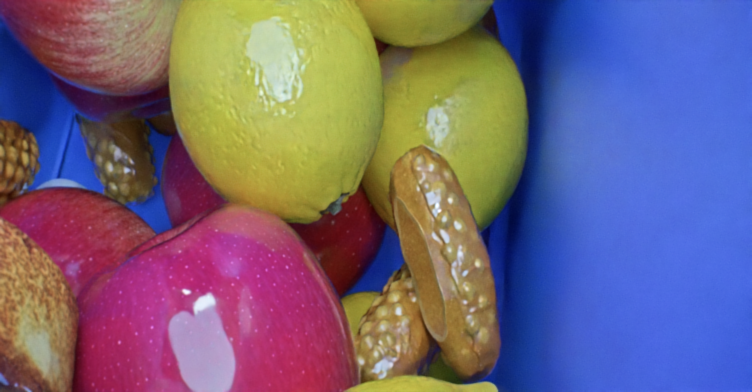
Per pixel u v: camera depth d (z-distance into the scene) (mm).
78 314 307
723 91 184
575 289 300
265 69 327
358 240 428
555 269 338
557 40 396
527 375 371
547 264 356
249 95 328
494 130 399
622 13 280
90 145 485
